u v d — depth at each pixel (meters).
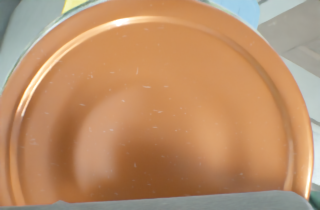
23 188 0.153
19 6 1.411
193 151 0.153
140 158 0.153
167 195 0.153
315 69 1.573
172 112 0.153
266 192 0.065
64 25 0.152
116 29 0.153
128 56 0.153
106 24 0.152
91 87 0.153
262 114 0.154
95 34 0.153
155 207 0.062
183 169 0.153
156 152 0.153
